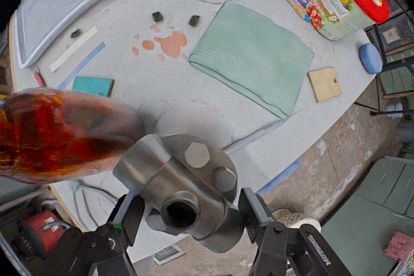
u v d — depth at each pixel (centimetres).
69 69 15.4
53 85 15.2
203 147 9.6
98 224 17.6
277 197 105.8
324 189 111.6
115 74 16.6
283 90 18.7
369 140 116.9
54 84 15.2
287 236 6.4
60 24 12.5
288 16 18.7
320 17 16.5
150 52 17.0
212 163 11.1
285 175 24.5
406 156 118.3
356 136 113.2
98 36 15.7
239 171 19.4
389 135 123.7
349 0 10.3
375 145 119.3
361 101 112.0
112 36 16.0
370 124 115.8
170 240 19.0
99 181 17.3
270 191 104.7
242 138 19.1
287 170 24.9
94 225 17.5
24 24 11.0
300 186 107.7
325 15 15.4
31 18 11.3
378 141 119.9
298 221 77.3
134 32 16.4
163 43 17.0
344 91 20.8
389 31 65.5
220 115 18.6
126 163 7.2
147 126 17.7
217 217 8.8
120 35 16.1
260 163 19.6
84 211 17.2
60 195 16.5
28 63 12.2
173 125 18.0
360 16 11.1
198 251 102.0
